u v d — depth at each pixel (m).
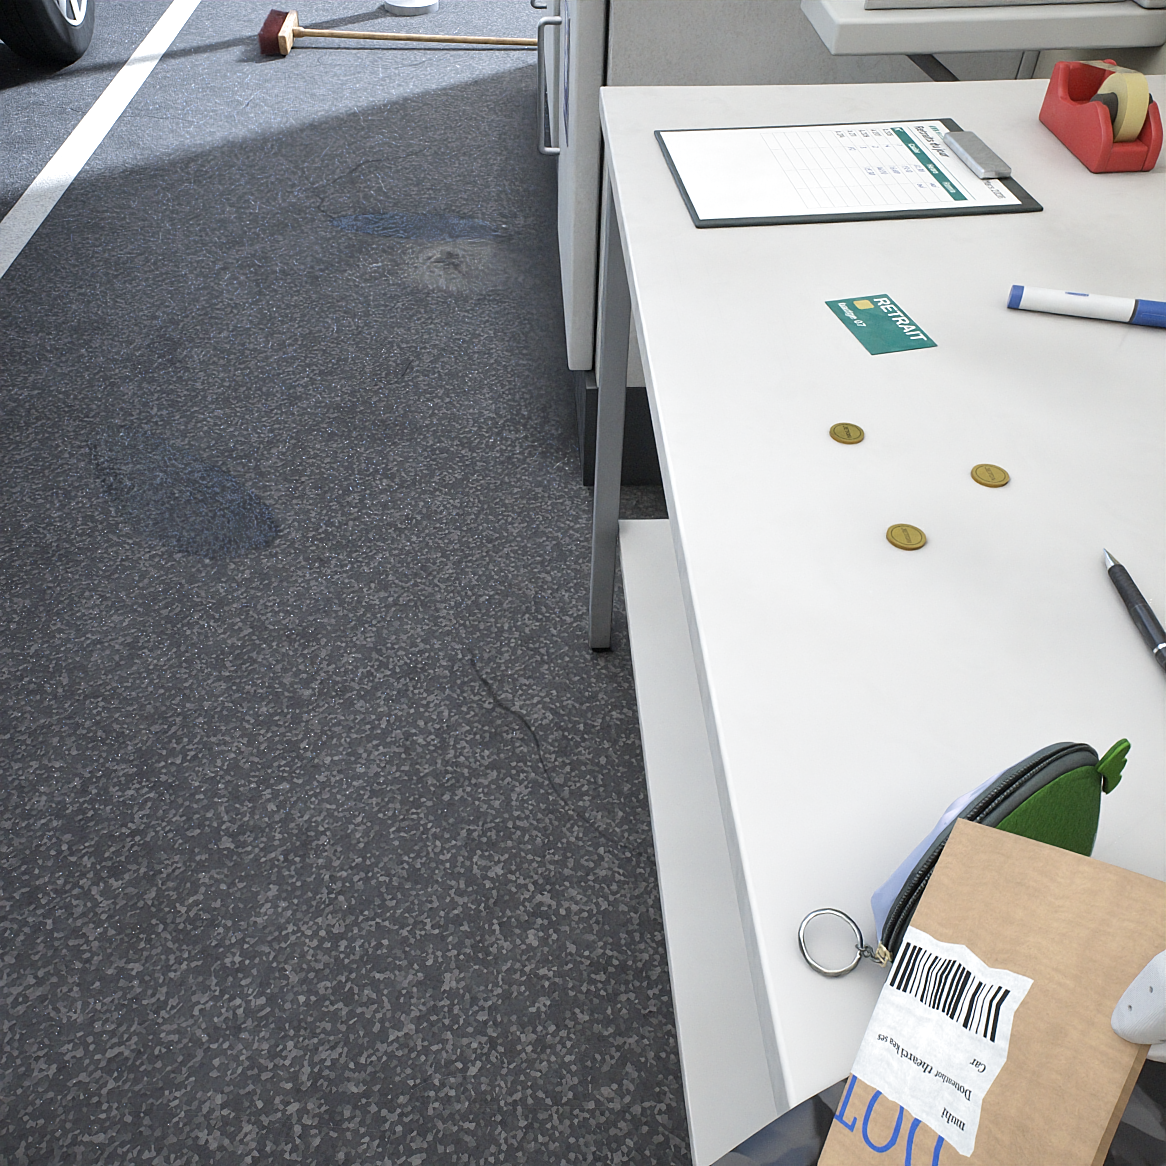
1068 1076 0.301
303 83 3.842
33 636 1.807
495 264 2.850
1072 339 0.837
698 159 1.088
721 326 0.849
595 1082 1.277
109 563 1.945
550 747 1.644
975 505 0.682
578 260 1.883
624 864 1.494
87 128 3.469
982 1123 0.315
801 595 0.618
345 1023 1.325
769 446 0.728
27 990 1.357
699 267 0.924
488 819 1.545
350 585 1.911
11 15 3.621
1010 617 0.607
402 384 2.407
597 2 1.627
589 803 1.568
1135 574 0.635
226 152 3.367
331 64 3.998
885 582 0.627
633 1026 1.326
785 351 0.822
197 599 1.878
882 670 0.575
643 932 1.418
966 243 0.960
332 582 1.916
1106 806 0.513
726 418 0.753
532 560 1.968
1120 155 1.061
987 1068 0.321
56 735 1.652
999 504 0.683
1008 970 0.331
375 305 2.674
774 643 0.589
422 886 1.464
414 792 1.579
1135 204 1.019
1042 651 0.588
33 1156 1.219
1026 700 0.561
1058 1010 0.312
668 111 1.200
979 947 0.344
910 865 0.415
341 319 2.619
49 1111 1.253
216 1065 1.289
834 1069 0.419
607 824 1.542
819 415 0.757
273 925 1.420
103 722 1.672
